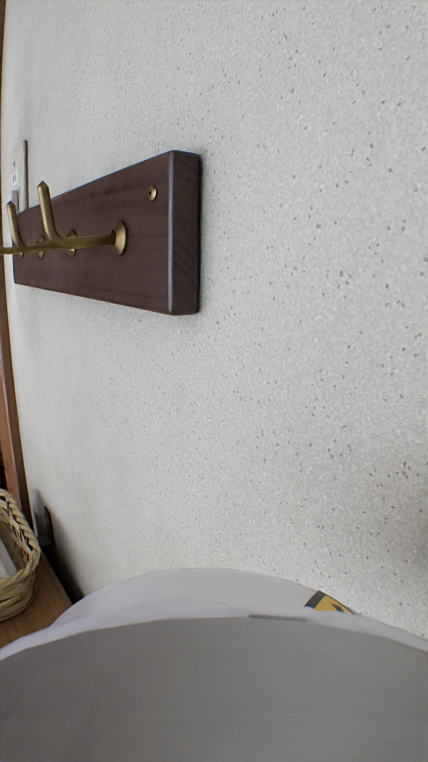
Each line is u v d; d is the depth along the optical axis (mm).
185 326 227
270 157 161
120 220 231
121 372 302
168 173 188
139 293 226
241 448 203
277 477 186
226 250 191
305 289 158
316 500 168
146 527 309
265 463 191
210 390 217
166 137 216
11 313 590
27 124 427
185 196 193
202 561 250
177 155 186
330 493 162
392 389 134
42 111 381
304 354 163
